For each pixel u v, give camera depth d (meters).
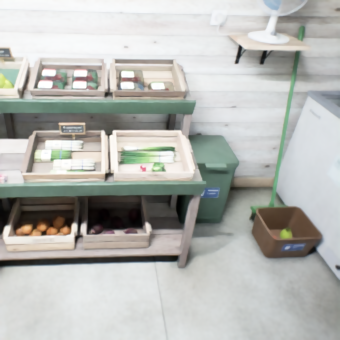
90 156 1.583
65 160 1.499
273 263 1.875
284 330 1.565
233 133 2.185
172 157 1.574
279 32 1.816
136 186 1.434
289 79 1.982
